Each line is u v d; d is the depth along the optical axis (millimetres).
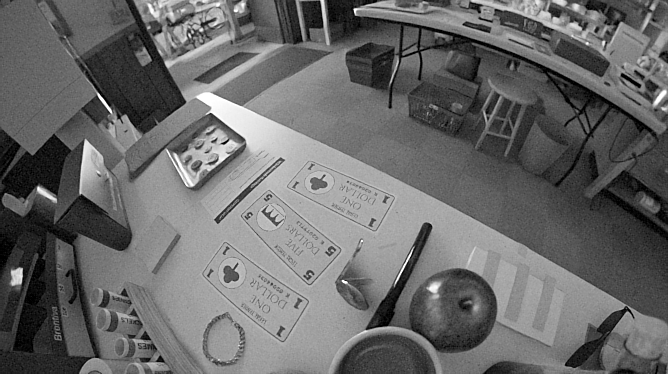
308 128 1538
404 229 278
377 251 263
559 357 158
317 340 204
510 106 1209
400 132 1468
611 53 657
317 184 324
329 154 359
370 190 314
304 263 257
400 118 1557
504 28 888
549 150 1015
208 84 2233
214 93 2052
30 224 162
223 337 201
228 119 445
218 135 409
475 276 165
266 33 2817
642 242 817
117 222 247
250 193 321
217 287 237
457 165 1283
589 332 163
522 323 187
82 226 181
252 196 318
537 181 1184
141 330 162
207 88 2163
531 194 1131
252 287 239
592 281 772
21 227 145
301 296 234
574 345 160
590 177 1175
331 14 2917
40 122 189
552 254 904
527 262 235
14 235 132
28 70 132
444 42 2595
